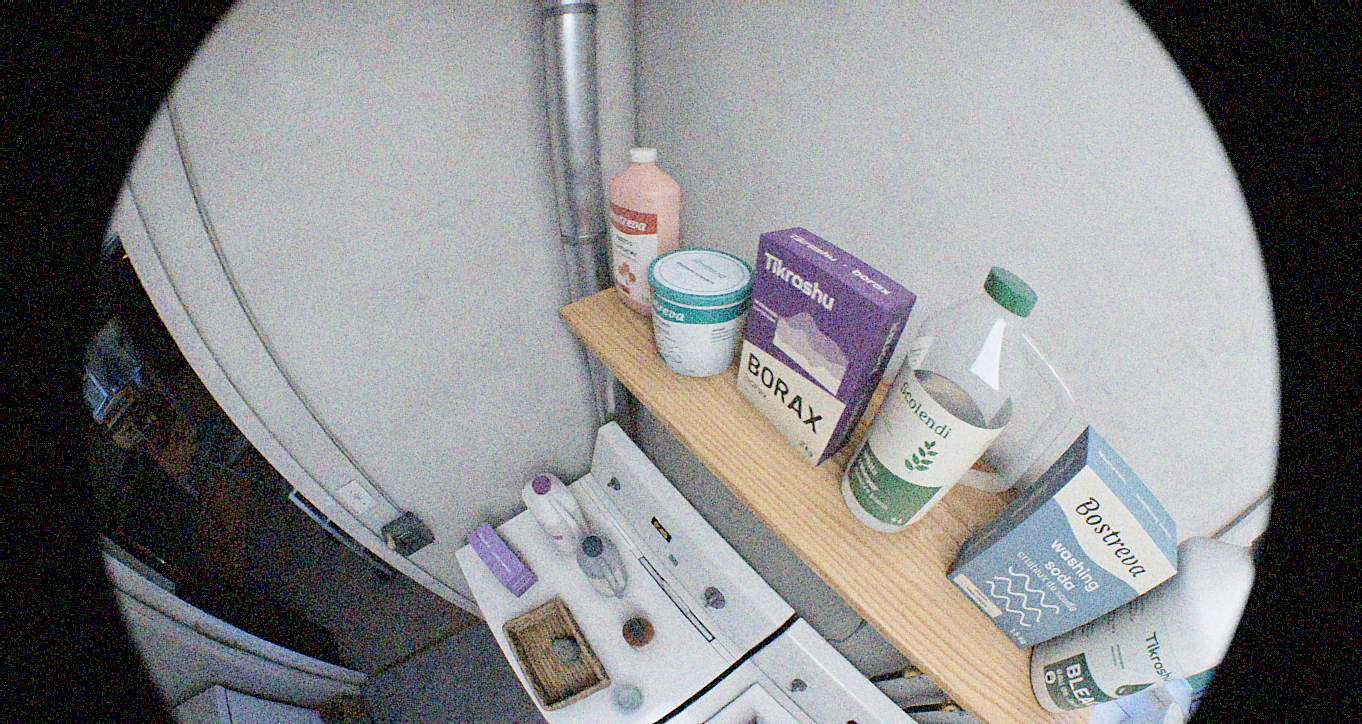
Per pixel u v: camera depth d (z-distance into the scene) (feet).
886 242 1.380
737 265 1.553
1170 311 0.452
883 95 1.003
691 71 1.601
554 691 2.281
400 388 2.224
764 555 2.950
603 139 2.138
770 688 2.373
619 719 2.189
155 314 3.711
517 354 2.797
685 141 1.957
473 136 1.601
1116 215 0.523
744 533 3.056
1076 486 0.560
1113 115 0.350
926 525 1.191
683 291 1.391
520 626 2.534
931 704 1.724
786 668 2.269
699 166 1.992
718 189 1.983
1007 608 0.822
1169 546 0.322
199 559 3.775
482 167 1.767
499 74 1.428
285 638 2.825
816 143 1.371
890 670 2.138
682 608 2.872
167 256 0.516
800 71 1.190
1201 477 0.400
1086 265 0.705
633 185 1.512
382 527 2.679
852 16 0.846
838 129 1.249
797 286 1.099
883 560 1.114
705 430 1.494
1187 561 0.265
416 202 1.624
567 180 1.934
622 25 1.588
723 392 1.635
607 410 3.464
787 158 1.532
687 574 2.888
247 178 0.760
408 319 2.012
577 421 3.724
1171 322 0.459
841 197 1.436
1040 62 0.453
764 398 1.495
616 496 3.436
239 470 6.069
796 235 1.146
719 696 2.343
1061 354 0.918
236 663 1.489
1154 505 0.410
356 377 1.922
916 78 0.856
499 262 2.250
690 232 2.367
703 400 1.601
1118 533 0.452
